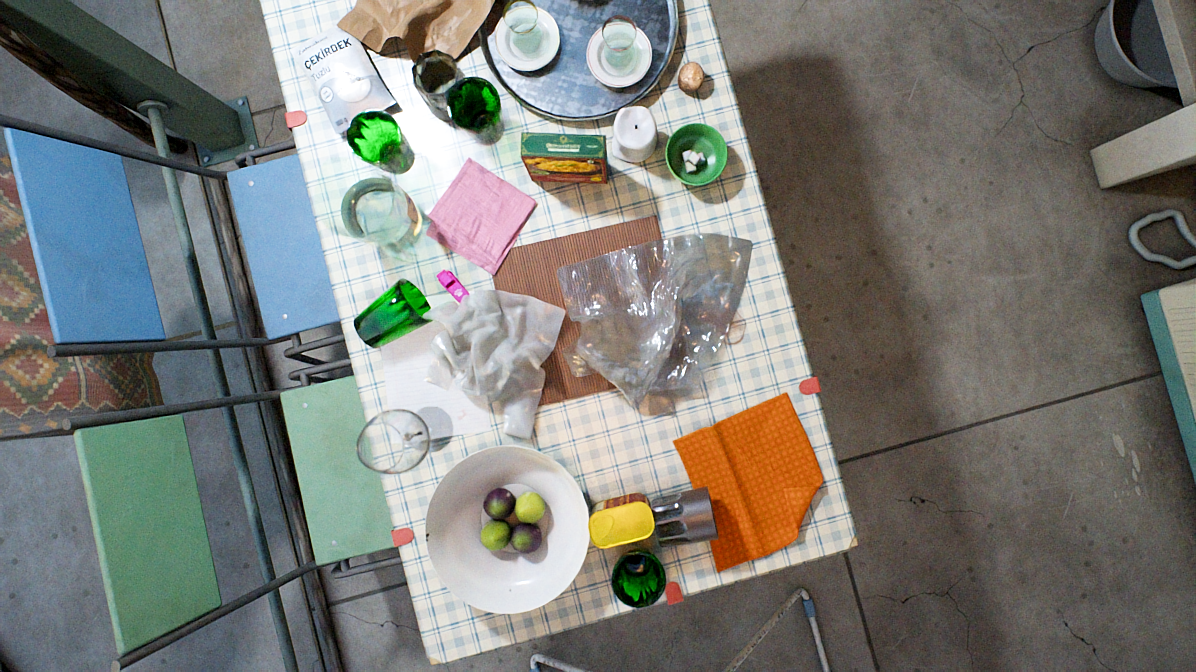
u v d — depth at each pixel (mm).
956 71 1843
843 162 1831
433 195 1066
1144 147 1658
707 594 1785
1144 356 1820
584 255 1061
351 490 1340
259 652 1766
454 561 1012
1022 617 1792
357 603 1776
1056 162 1837
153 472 1067
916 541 1796
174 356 1791
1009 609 1792
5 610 1763
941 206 1829
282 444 1761
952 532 1798
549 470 1029
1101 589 1797
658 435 1056
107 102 1392
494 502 1001
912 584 1792
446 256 1063
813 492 1037
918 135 1835
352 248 1062
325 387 1347
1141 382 1818
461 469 1001
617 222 1068
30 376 980
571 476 978
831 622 1786
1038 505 1803
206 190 1813
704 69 1078
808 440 1056
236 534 1776
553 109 1070
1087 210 1833
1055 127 1840
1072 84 1845
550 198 1068
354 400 1346
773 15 1843
